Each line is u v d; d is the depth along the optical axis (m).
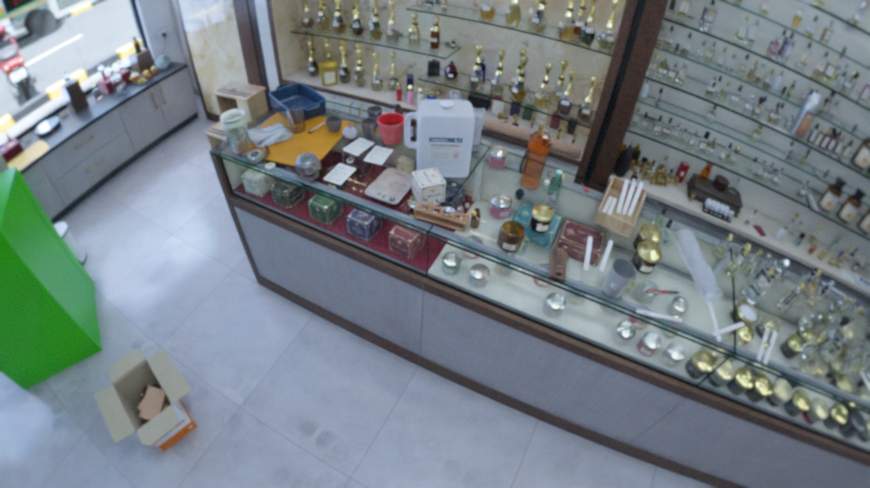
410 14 2.294
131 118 2.788
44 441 1.469
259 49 2.607
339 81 2.672
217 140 2.961
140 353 1.598
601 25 1.840
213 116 3.366
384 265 1.497
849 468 0.981
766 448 1.150
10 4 1.845
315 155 1.411
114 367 1.539
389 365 1.914
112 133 2.679
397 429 1.704
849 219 1.508
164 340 1.933
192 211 2.601
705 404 1.163
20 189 1.489
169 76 2.943
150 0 2.899
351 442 1.656
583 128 2.278
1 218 1.237
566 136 2.274
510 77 2.289
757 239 1.850
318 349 1.957
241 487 1.485
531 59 2.154
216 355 1.900
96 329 1.893
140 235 2.439
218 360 1.882
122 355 1.849
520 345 1.438
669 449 1.438
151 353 1.874
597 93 2.097
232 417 1.693
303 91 1.839
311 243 1.652
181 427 1.560
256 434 1.650
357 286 1.701
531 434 1.692
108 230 2.465
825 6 1.180
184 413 1.572
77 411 1.607
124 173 2.907
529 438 1.679
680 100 1.882
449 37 2.291
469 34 2.222
